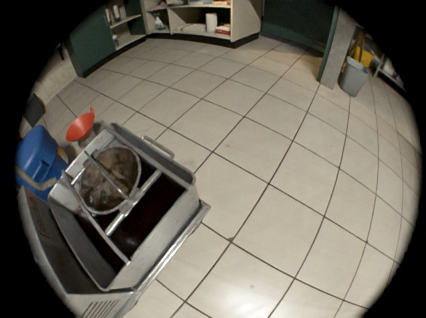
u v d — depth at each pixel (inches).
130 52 67.55
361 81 40.04
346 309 18.09
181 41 68.48
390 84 62.47
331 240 25.37
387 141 37.03
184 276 23.68
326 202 28.98
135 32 71.89
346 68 41.37
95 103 46.31
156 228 14.49
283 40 70.96
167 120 39.61
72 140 29.77
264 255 25.13
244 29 57.08
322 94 45.76
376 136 37.76
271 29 62.59
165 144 36.07
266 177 31.88
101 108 44.40
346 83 44.94
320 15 43.14
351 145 35.72
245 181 31.57
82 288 9.26
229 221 28.09
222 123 38.61
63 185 17.79
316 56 62.82
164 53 61.28
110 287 11.42
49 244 9.80
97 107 44.95
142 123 39.58
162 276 23.54
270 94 44.23
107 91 49.23
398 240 22.67
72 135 30.98
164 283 22.97
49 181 11.61
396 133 39.31
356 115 41.76
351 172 31.96
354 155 34.22
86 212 14.51
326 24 45.02
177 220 18.09
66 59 51.55
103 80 54.35
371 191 29.49
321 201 29.14
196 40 65.77
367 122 40.57
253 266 24.34
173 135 37.22
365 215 26.91
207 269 24.28
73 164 18.35
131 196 15.31
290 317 19.37
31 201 11.28
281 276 23.21
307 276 22.74
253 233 27.00
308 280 22.37
